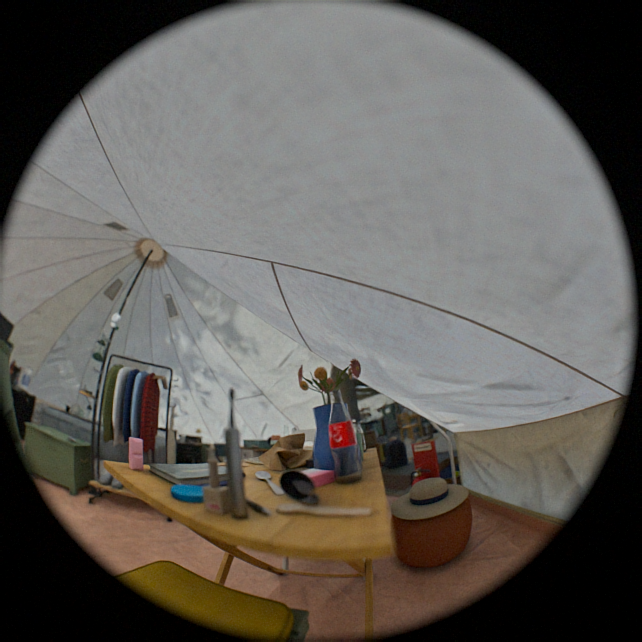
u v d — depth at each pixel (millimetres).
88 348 1663
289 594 232
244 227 444
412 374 634
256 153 184
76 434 669
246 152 187
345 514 158
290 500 234
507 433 495
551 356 196
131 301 2088
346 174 172
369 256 322
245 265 794
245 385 2517
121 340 2117
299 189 231
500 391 378
